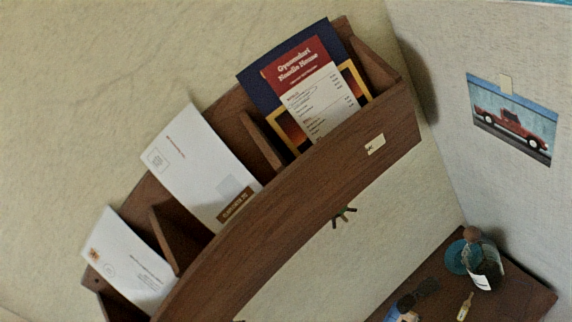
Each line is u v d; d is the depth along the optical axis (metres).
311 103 0.348
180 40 0.185
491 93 0.370
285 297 0.500
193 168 0.258
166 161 0.226
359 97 0.401
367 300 0.725
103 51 0.098
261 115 0.316
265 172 0.358
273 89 0.304
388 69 0.357
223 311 0.298
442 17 0.320
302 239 0.375
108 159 0.154
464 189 0.712
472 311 0.732
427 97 0.504
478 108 0.418
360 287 0.678
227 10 0.215
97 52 0.091
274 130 0.341
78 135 0.102
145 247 0.218
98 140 0.133
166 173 0.229
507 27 0.270
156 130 0.207
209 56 0.227
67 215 0.104
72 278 0.113
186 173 0.252
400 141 0.430
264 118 0.321
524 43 0.272
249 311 0.437
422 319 0.735
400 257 0.750
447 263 0.801
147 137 0.199
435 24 0.339
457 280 0.790
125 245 0.192
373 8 0.367
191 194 0.264
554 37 0.242
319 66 0.336
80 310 0.123
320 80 0.345
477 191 0.661
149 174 0.211
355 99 0.391
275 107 0.317
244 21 0.240
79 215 0.124
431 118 0.556
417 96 0.531
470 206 0.773
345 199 0.407
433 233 0.814
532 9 0.234
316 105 0.354
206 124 0.255
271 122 0.321
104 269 0.163
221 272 0.269
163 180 0.228
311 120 0.356
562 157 0.366
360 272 0.653
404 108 0.388
